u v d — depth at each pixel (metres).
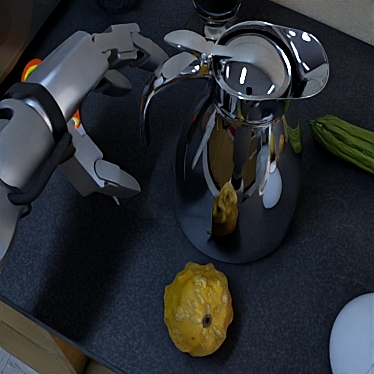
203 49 0.392
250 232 0.476
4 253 0.346
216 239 0.491
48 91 0.397
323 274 0.522
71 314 0.502
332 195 0.559
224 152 0.424
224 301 0.445
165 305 0.457
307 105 0.606
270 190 0.446
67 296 0.509
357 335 0.463
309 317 0.504
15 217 0.361
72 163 0.435
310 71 0.400
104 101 0.604
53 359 1.145
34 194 0.369
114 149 0.578
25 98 0.398
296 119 0.440
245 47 0.393
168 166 0.570
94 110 0.599
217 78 0.397
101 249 0.530
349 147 0.553
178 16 0.659
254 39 0.397
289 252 0.532
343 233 0.541
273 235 0.496
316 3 0.658
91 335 0.494
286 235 0.539
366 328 0.459
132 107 0.601
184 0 0.671
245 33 0.408
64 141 0.399
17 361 1.248
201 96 0.437
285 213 0.483
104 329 0.496
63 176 0.563
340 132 0.551
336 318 0.501
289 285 0.517
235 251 0.500
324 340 0.495
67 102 0.409
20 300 0.506
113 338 0.493
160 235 0.537
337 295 0.514
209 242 0.501
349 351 0.464
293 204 0.489
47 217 0.543
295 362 0.486
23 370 1.239
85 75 0.419
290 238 0.538
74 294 0.510
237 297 0.512
